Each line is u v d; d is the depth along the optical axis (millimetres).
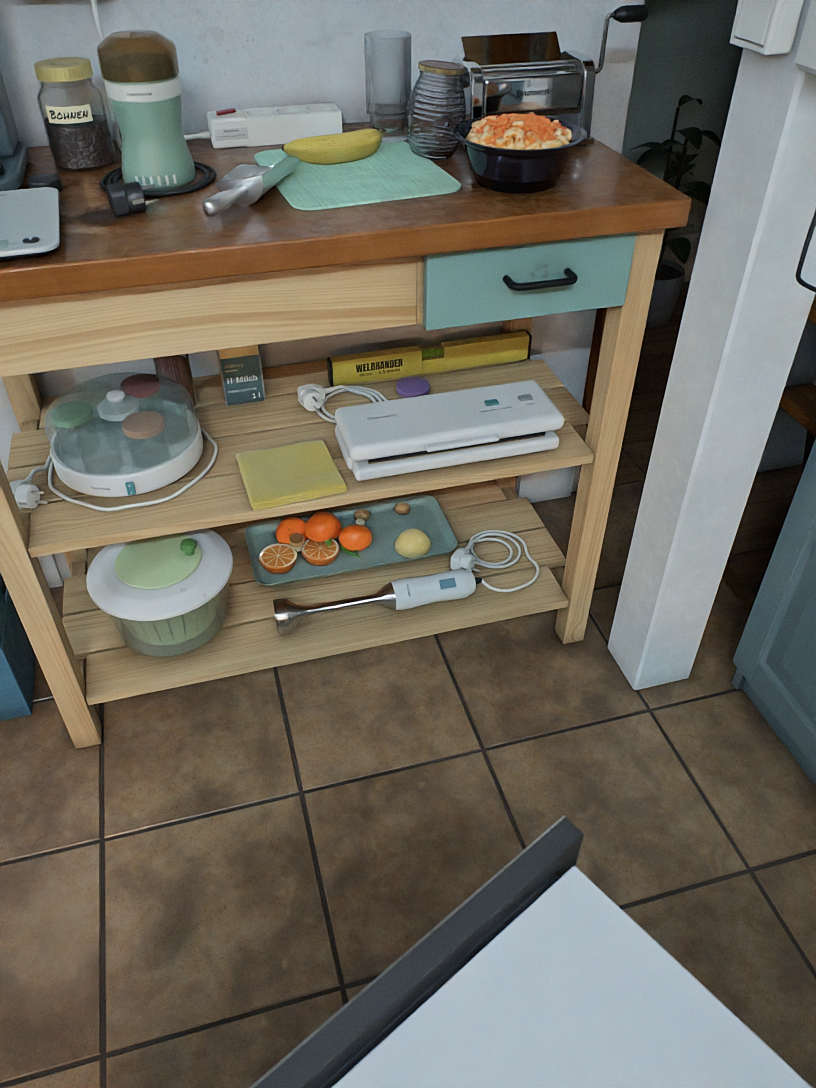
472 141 1119
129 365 1575
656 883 1315
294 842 1370
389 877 1323
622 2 1407
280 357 1647
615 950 660
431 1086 589
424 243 1055
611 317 1266
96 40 1245
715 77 2627
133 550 1497
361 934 1255
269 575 1676
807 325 1885
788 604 1391
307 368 1627
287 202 1108
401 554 1711
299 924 1267
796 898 1296
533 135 1088
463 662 1663
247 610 1605
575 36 1421
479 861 1343
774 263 1071
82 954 1234
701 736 1527
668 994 635
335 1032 600
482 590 1646
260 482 1324
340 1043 595
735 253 1084
